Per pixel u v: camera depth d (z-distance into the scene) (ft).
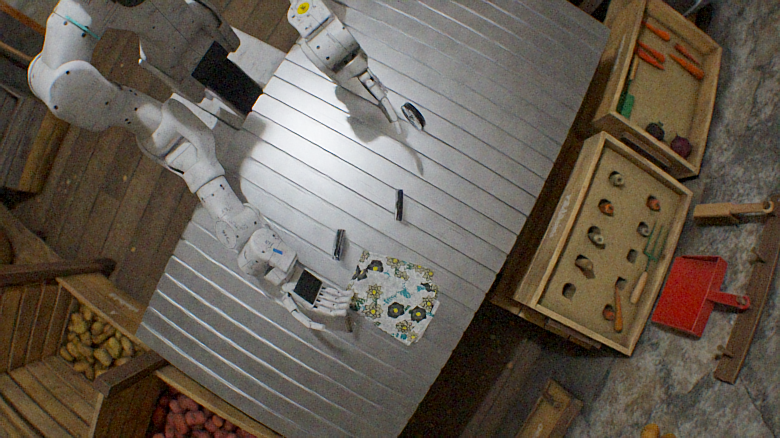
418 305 3.122
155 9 1.997
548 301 3.589
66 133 5.763
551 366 4.972
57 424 3.580
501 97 3.293
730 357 2.203
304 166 3.317
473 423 5.454
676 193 3.621
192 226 3.261
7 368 3.703
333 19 2.251
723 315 2.537
